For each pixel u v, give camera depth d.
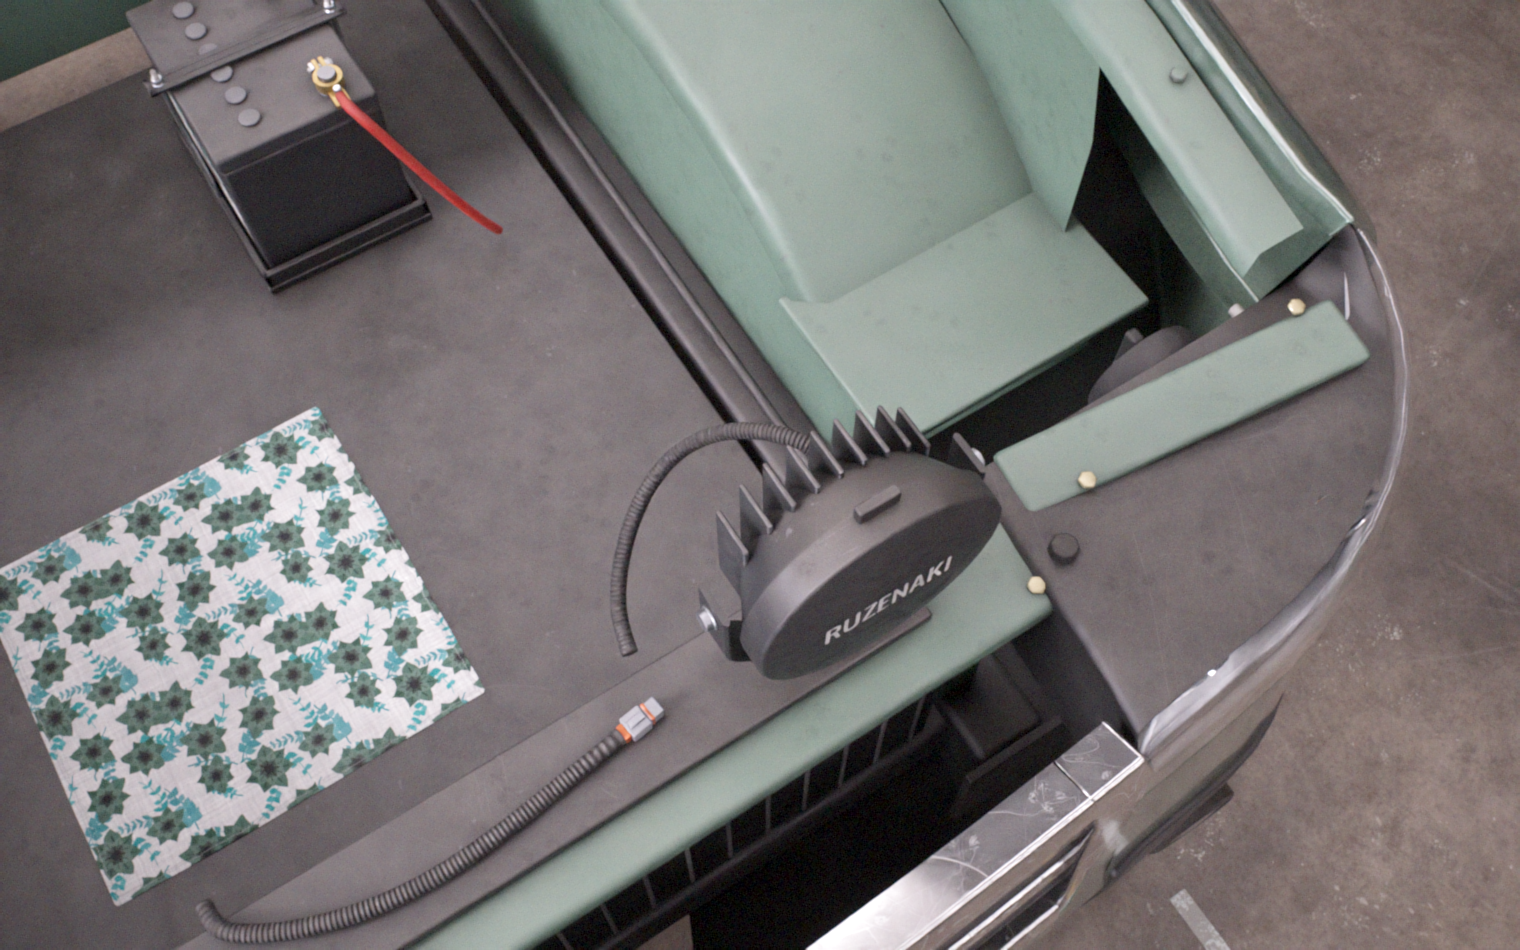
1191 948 1.806
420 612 1.497
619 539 1.088
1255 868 1.851
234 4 1.578
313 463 1.571
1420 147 2.370
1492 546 2.056
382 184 1.643
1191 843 1.863
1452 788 1.901
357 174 1.609
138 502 1.547
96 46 2.417
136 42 2.422
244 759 1.427
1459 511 2.080
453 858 0.989
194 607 1.496
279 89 1.528
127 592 1.502
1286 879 1.845
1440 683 1.965
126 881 1.374
